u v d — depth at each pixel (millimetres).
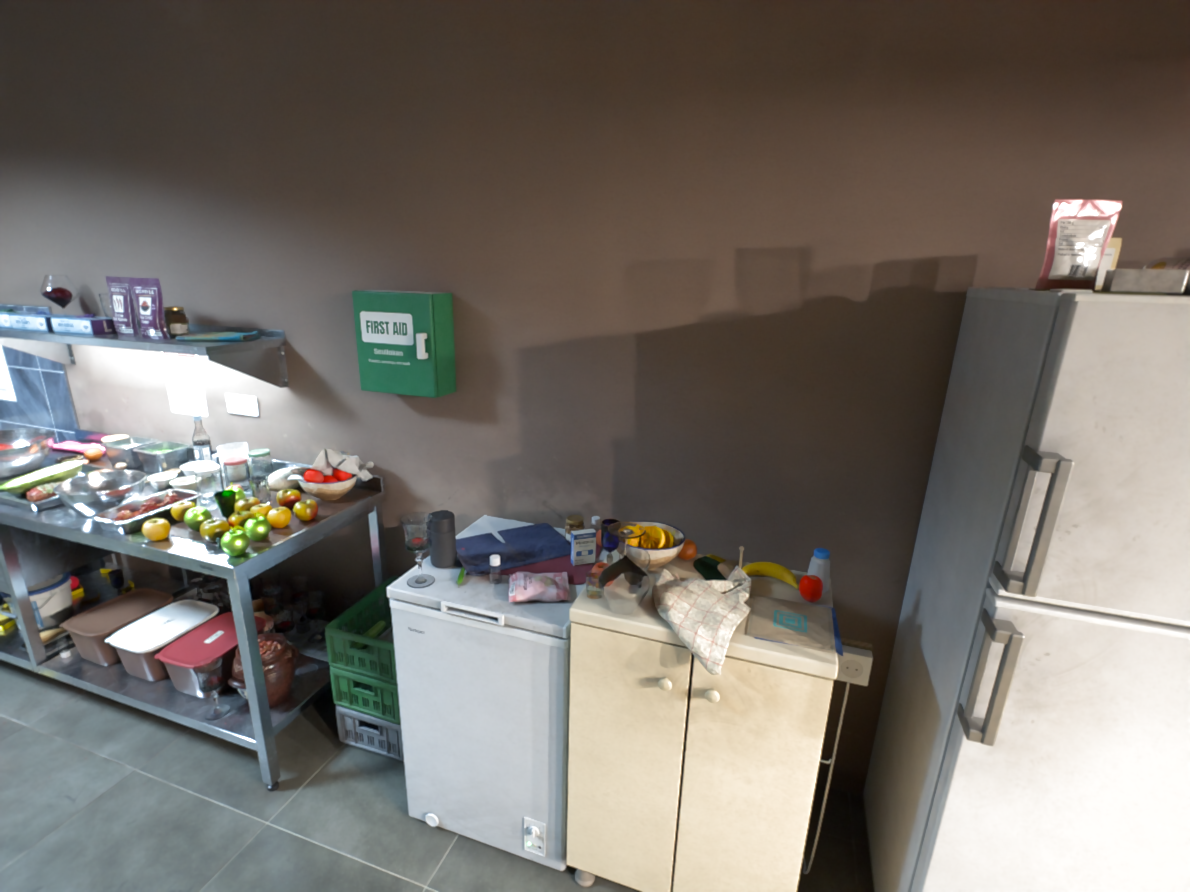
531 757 1672
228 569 1747
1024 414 1056
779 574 1595
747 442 1855
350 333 2242
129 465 2527
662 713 1445
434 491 2315
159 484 2288
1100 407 950
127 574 2997
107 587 2873
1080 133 1394
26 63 2408
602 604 1468
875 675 1925
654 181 1736
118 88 2289
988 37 1402
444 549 1761
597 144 1760
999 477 1137
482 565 1802
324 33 1949
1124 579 1005
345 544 2553
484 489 2234
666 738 1462
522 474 2161
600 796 1586
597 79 1711
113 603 2457
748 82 1589
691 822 1508
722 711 1387
